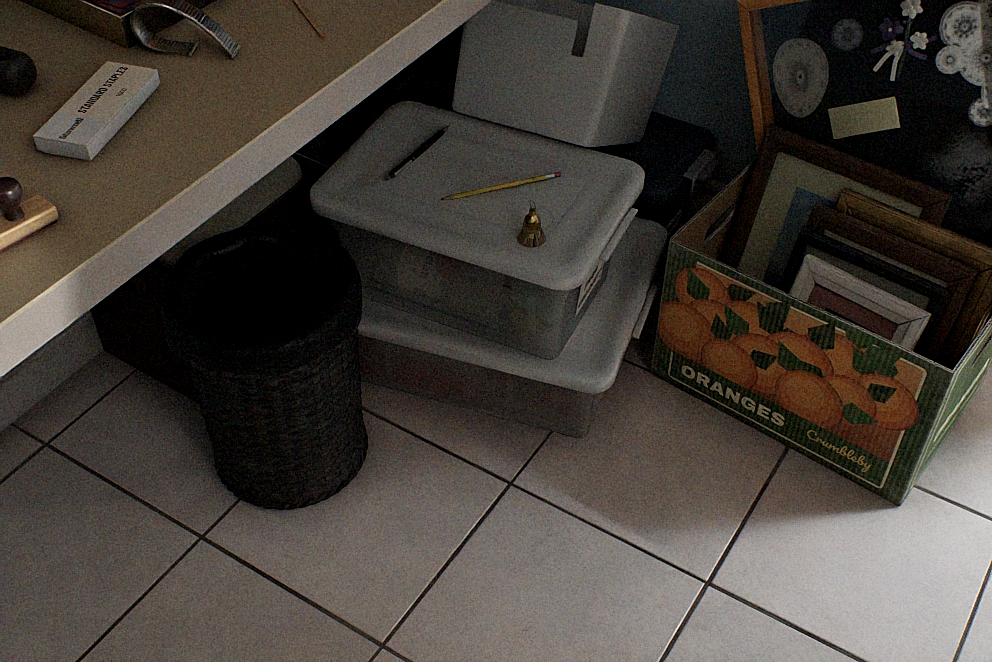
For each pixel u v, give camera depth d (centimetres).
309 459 155.9
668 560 155.8
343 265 148.7
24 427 172.9
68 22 99.1
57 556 156.2
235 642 146.8
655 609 150.2
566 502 162.7
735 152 193.7
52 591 152.3
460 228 151.8
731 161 195.3
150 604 150.8
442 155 163.6
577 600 151.2
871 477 162.3
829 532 159.1
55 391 178.1
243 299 158.6
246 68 93.9
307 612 149.9
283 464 154.8
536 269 145.1
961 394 159.7
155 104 90.1
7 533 159.0
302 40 97.1
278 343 138.2
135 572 154.4
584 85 160.2
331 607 150.5
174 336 141.3
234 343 138.0
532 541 157.9
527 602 151.0
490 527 159.6
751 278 155.8
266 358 138.2
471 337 164.0
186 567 154.9
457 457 168.9
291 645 146.5
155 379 180.0
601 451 169.5
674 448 169.9
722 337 165.6
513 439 171.1
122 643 146.7
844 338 151.1
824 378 157.4
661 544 157.6
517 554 156.4
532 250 148.5
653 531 159.2
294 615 149.6
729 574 154.2
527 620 149.1
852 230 162.0
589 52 158.8
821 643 146.8
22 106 89.8
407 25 98.9
